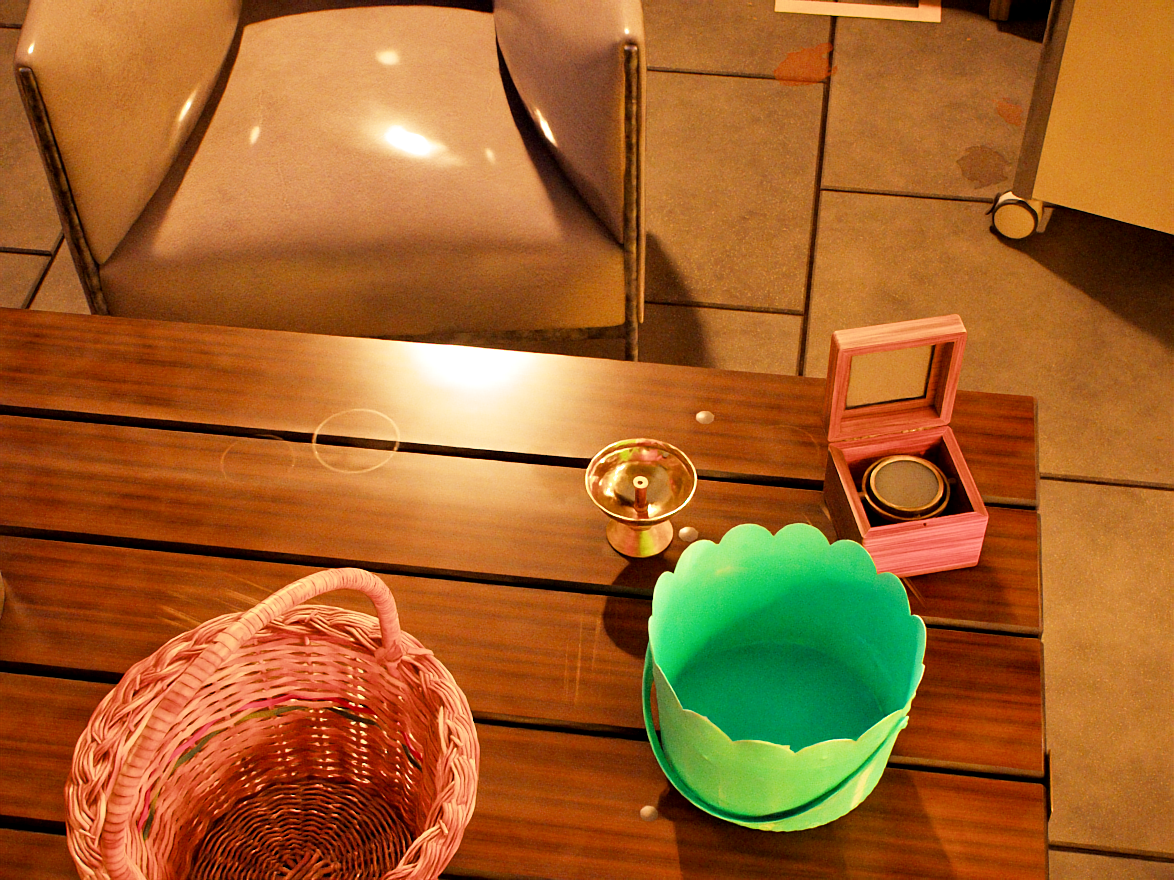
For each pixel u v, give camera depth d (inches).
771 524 54.92
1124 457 97.20
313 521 55.24
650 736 48.46
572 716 50.38
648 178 113.28
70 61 75.68
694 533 54.68
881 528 51.74
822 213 110.80
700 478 56.56
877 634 49.09
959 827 47.89
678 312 105.16
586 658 51.69
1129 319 104.26
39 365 59.87
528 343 103.64
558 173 84.98
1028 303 105.26
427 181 83.45
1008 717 50.17
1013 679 51.01
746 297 105.97
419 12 91.31
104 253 82.35
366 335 86.57
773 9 125.16
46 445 57.48
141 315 84.71
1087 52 97.30
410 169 83.69
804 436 57.30
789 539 48.72
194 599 53.28
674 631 49.34
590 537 54.67
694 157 114.59
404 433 57.61
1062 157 102.88
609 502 53.48
